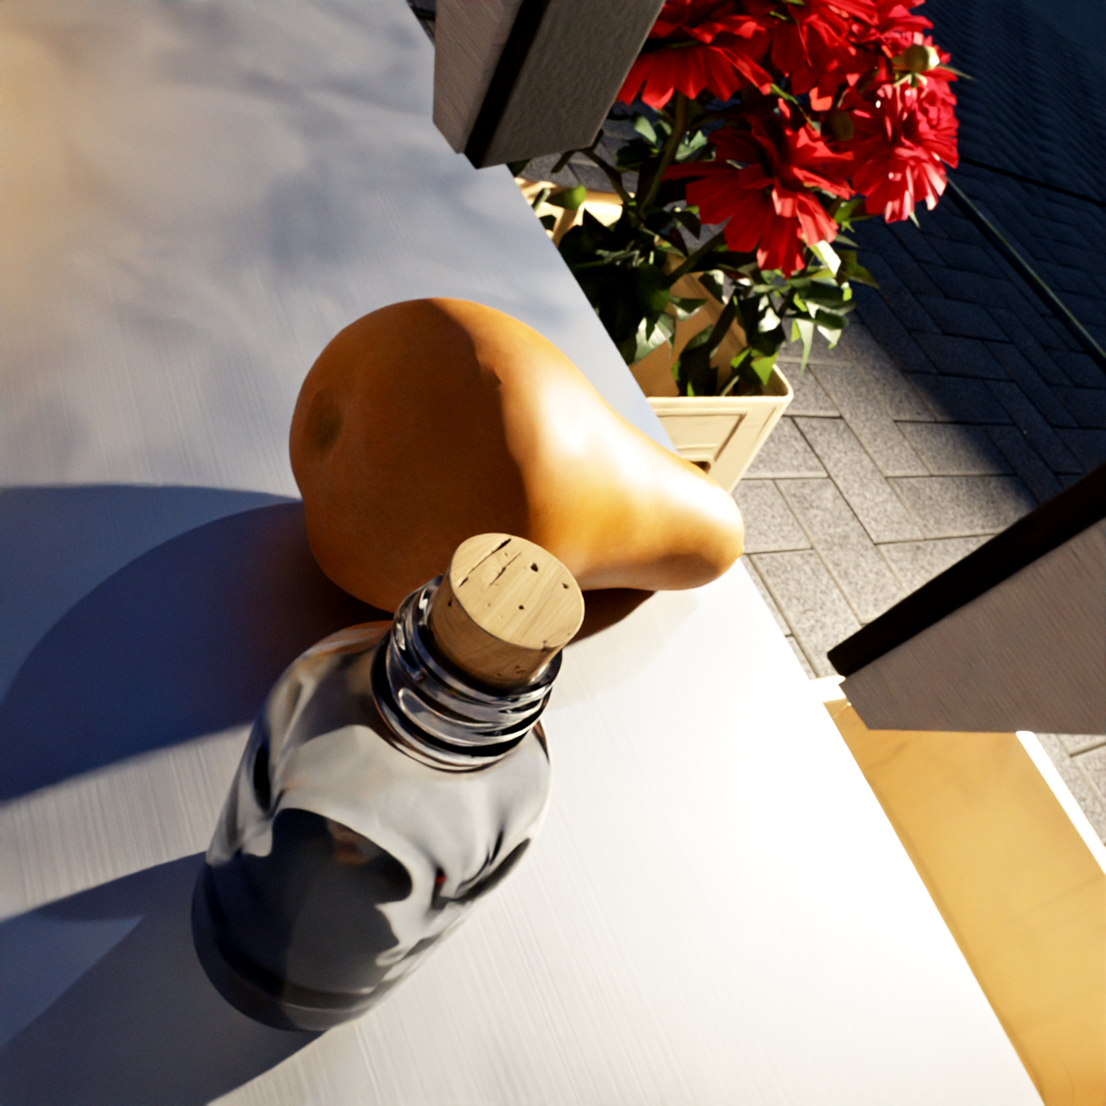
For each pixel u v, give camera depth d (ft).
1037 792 1.782
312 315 0.921
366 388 0.622
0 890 0.527
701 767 0.789
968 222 7.414
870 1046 0.695
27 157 0.892
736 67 1.767
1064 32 16.525
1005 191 8.410
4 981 0.501
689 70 1.659
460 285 1.046
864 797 0.842
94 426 0.742
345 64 1.245
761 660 0.891
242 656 0.680
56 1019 0.501
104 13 1.094
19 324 0.770
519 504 0.621
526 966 0.630
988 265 7.005
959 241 7.077
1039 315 6.841
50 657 0.620
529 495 0.623
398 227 1.066
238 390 0.826
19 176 0.872
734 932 0.708
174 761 0.615
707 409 2.304
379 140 1.161
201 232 0.928
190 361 0.823
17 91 0.945
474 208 1.153
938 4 12.749
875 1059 0.690
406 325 0.636
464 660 0.355
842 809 0.823
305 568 0.746
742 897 0.730
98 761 0.594
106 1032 0.507
